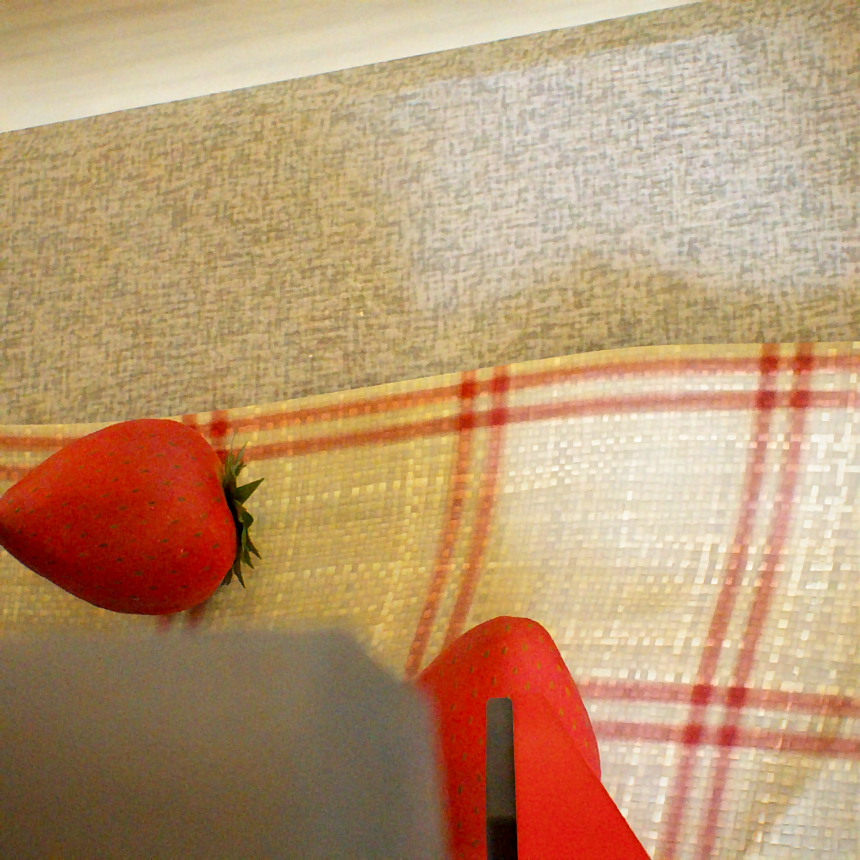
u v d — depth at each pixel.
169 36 0.483
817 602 0.278
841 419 0.283
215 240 0.328
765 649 0.277
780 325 0.292
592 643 0.285
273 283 0.322
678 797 0.276
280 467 0.310
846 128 0.298
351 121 0.326
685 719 0.278
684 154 0.305
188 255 0.329
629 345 0.299
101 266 0.334
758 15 0.309
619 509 0.290
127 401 0.325
